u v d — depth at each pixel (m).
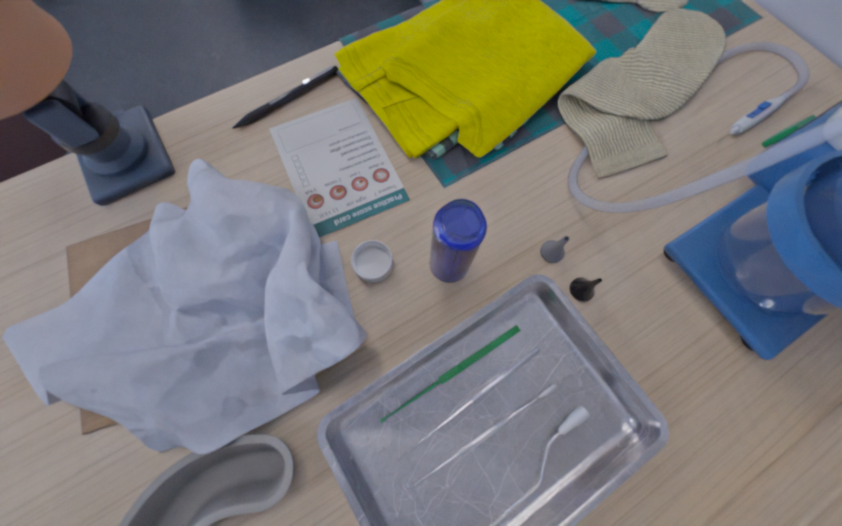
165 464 0.263
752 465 0.268
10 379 0.281
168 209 0.295
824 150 0.277
